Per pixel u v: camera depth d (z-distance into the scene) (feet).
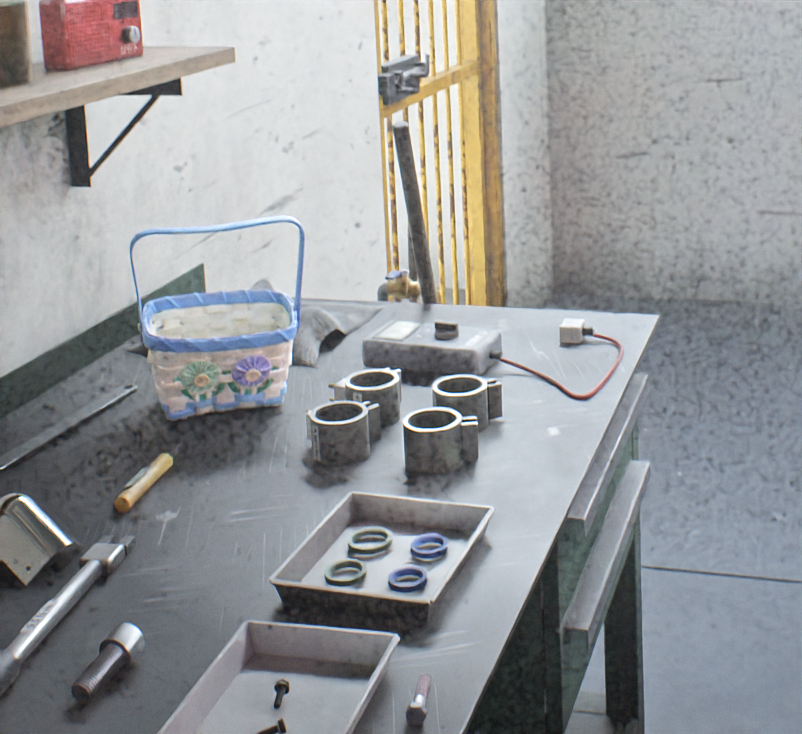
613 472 5.060
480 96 12.532
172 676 3.388
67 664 3.457
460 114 12.119
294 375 5.523
